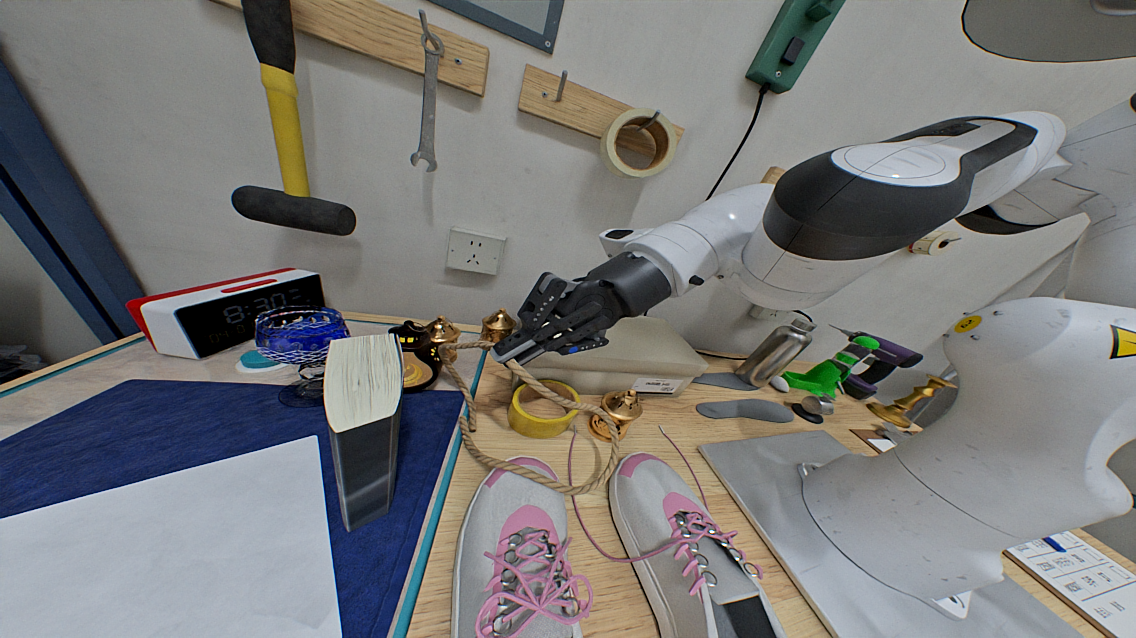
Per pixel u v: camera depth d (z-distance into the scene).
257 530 0.215
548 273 0.230
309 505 0.237
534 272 0.557
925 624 0.270
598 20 0.356
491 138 0.411
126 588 0.176
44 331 0.461
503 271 0.543
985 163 0.180
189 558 0.194
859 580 0.293
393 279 0.513
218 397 0.303
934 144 0.182
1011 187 0.278
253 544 0.208
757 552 0.302
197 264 0.441
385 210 0.443
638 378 0.469
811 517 0.349
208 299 0.326
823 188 0.166
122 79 0.316
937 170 0.151
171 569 0.187
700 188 0.513
